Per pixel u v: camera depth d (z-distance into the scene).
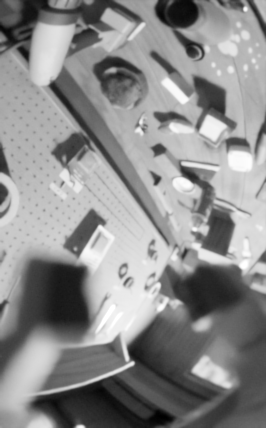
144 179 0.671
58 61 0.146
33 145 0.295
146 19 0.143
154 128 0.450
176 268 1.292
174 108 0.347
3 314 0.261
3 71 0.169
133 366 0.995
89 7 0.125
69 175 0.355
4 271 0.299
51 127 0.312
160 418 0.577
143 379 0.826
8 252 0.304
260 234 0.544
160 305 1.058
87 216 0.461
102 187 0.476
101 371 0.484
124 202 0.563
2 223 0.238
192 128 0.359
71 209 0.415
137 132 0.506
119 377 0.769
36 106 0.266
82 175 0.383
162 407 0.490
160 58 0.231
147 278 0.849
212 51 0.159
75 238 0.446
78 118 0.386
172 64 0.234
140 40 0.202
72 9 0.059
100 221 0.503
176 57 0.212
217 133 0.329
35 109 0.267
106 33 0.155
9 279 0.311
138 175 0.634
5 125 0.232
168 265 1.126
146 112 0.408
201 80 0.236
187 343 1.061
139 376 0.857
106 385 0.777
